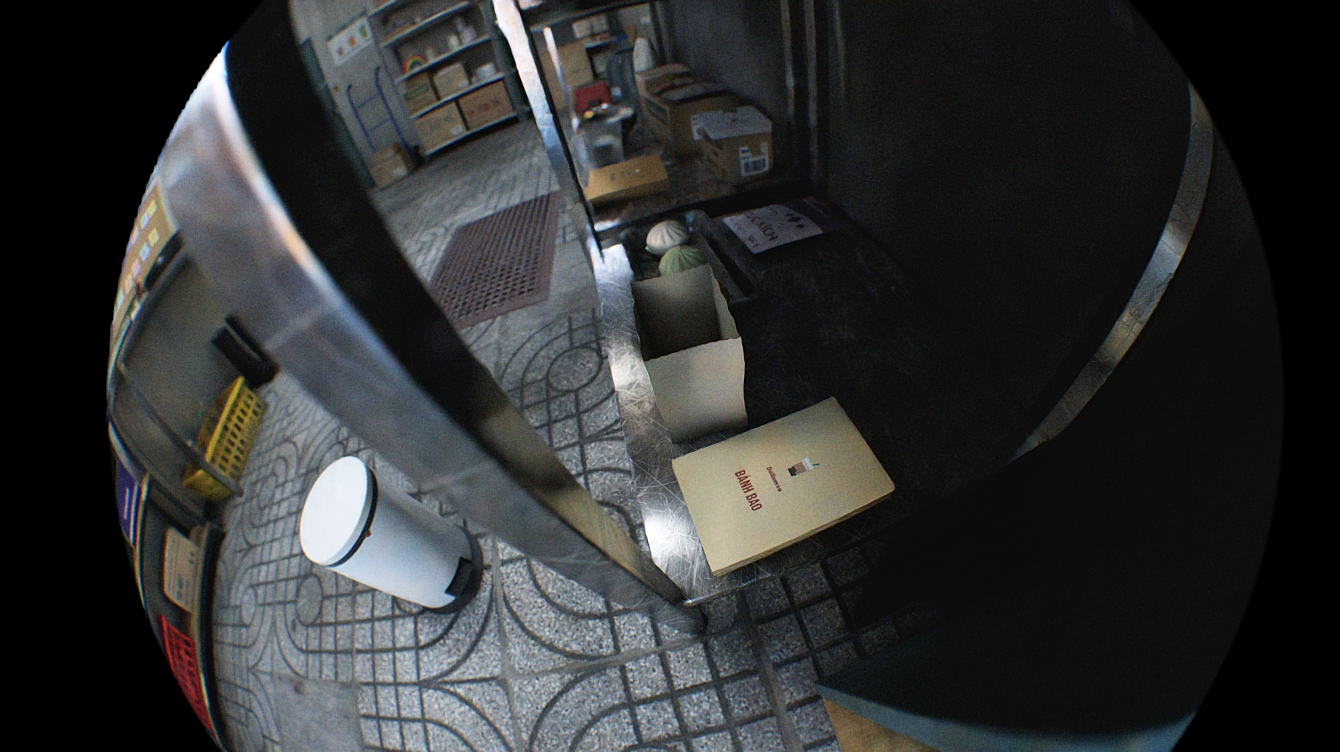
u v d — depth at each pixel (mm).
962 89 376
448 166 2528
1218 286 136
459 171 2294
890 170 620
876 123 592
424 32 2166
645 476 472
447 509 709
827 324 575
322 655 519
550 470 151
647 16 1703
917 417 461
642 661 513
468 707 477
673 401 431
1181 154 123
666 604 309
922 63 415
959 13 295
